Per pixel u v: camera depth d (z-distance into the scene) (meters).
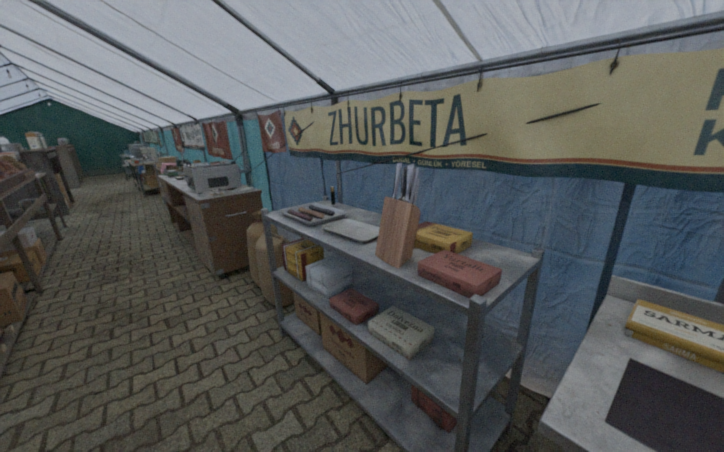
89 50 3.095
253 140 3.454
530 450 1.281
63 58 4.015
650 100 0.887
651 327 0.725
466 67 1.299
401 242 1.007
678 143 0.866
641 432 0.523
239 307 2.414
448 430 1.240
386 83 1.661
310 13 1.340
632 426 0.533
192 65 2.440
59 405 1.576
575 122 1.050
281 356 1.870
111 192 7.801
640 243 1.079
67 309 2.469
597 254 1.171
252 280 2.853
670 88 0.851
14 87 7.564
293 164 2.925
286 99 2.564
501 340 1.219
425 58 1.368
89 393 1.648
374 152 1.859
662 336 0.703
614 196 1.083
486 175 1.457
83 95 6.976
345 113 1.961
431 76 1.444
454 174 1.592
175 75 2.945
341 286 1.619
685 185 0.874
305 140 2.449
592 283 1.209
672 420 0.542
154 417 1.493
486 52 1.211
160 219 5.080
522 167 1.210
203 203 2.588
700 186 0.850
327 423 1.430
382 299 1.543
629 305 0.887
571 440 0.518
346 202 2.395
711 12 0.796
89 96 6.705
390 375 1.550
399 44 1.315
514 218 1.388
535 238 1.343
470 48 1.212
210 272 3.050
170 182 3.588
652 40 0.853
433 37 1.201
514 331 1.534
